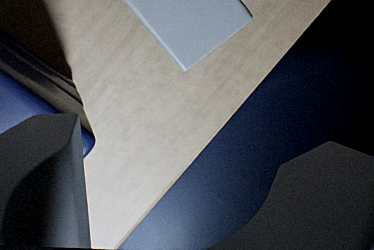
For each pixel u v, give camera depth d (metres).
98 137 0.436
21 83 0.353
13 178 0.202
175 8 0.379
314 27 0.777
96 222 0.458
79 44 0.412
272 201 0.195
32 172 0.207
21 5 0.396
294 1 0.433
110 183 0.450
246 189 0.800
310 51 0.761
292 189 0.201
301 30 0.442
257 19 0.432
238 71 0.442
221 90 0.444
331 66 0.768
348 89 0.783
